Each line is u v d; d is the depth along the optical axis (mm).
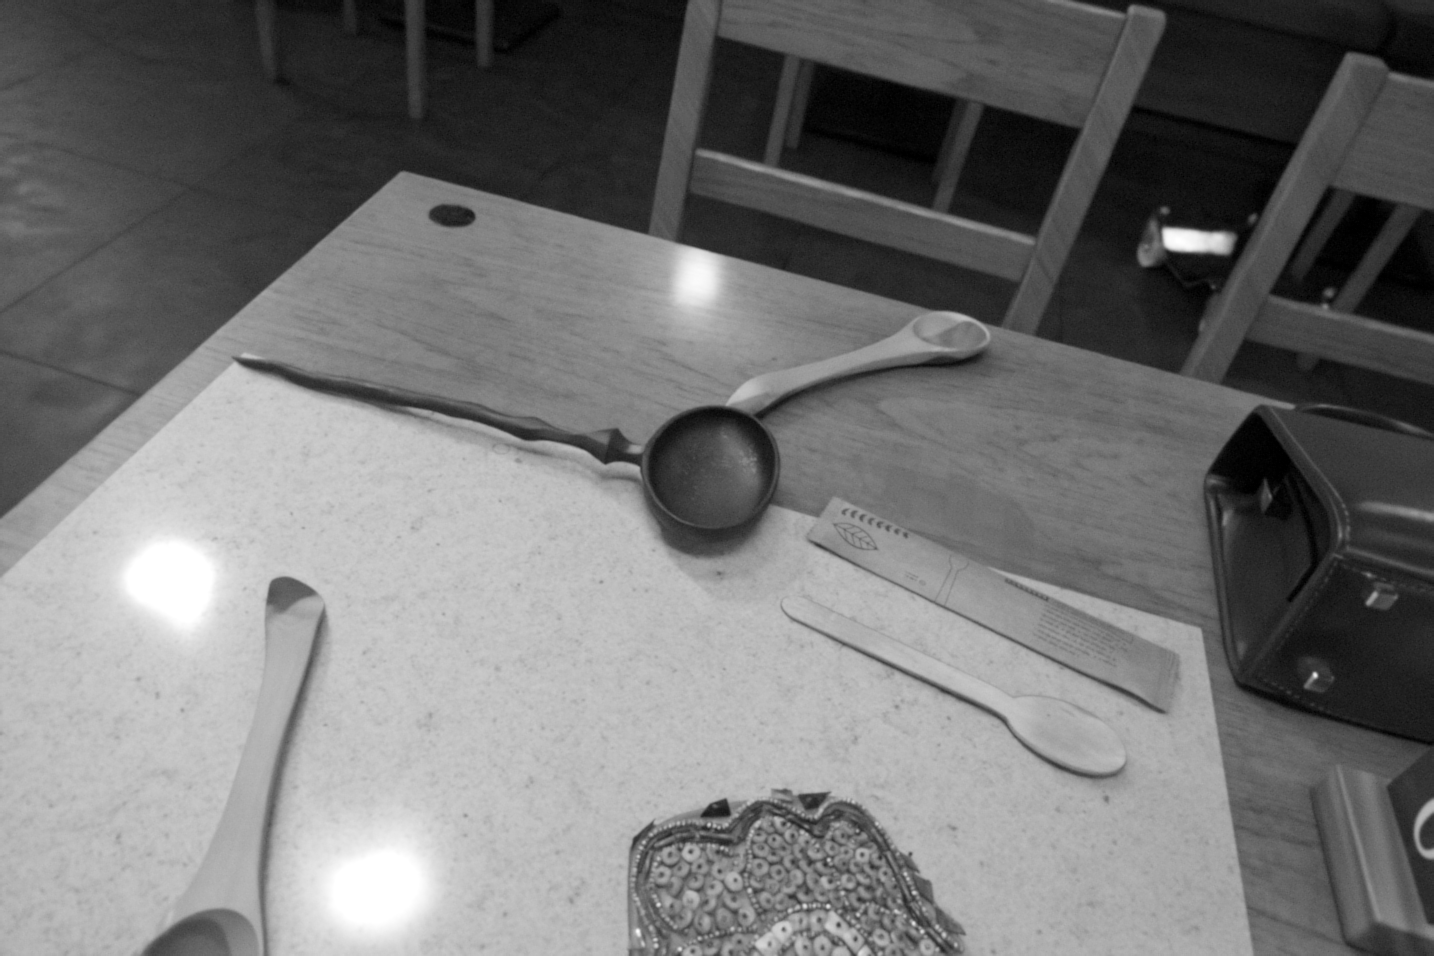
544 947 341
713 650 444
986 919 370
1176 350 2147
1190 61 2855
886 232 1035
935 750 422
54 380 1597
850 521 509
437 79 2638
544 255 667
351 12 2738
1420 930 369
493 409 545
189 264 1879
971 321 654
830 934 337
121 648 403
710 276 677
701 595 466
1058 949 366
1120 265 2400
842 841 364
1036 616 475
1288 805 428
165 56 2513
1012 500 550
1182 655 481
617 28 3097
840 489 537
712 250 2186
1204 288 2374
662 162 1054
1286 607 479
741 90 2870
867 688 440
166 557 439
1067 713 440
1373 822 401
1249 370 2129
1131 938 373
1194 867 398
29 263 1812
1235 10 2732
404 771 381
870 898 349
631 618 451
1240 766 439
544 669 424
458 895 350
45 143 2126
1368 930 375
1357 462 475
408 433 520
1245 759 442
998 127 2934
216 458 487
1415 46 2671
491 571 459
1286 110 2865
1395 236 1950
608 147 2484
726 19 969
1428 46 2663
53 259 1831
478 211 697
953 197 2548
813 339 638
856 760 413
